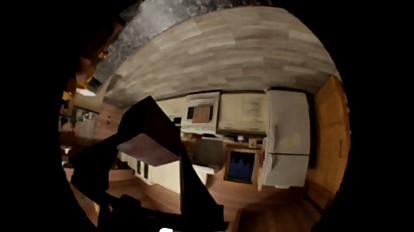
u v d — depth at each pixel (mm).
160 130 107
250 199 1989
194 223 55
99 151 67
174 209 2737
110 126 3707
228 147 2394
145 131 80
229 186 2257
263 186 1939
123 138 83
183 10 95
